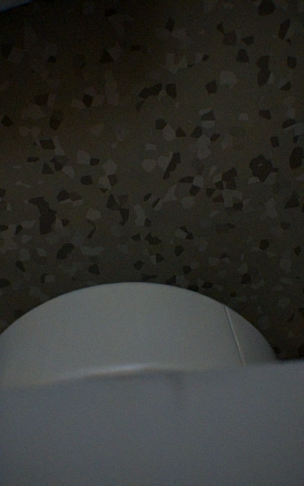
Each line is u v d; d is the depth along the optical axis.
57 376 0.078
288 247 0.122
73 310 0.091
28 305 0.125
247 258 0.123
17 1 0.080
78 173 0.112
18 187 0.112
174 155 0.111
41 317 0.093
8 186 0.112
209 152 0.112
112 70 0.103
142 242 0.120
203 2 0.099
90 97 0.105
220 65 0.104
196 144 0.111
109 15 0.099
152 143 0.110
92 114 0.107
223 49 0.103
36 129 0.107
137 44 0.102
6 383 0.083
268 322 0.131
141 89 0.105
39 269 0.121
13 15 0.098
